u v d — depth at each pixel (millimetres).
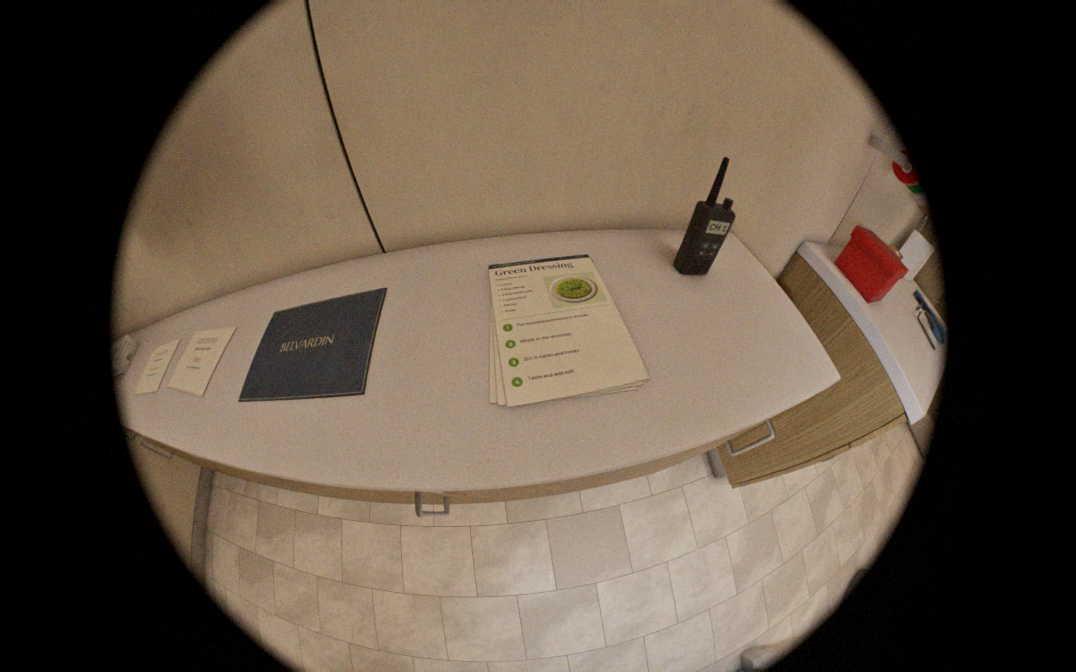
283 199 293
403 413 245
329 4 110
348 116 236
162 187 159
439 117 269
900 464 603
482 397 257
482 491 361
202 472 720
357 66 188
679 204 410
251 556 592
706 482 918
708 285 354
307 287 373
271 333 308
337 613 547
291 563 641
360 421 237
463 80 236
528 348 284
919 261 349
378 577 694
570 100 271
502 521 884
